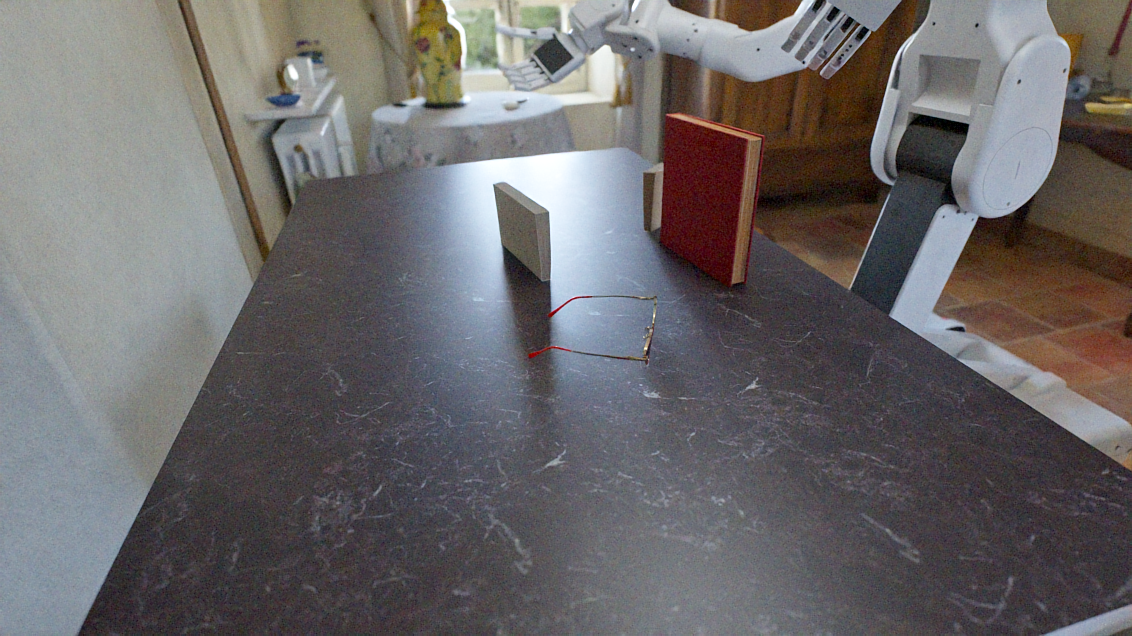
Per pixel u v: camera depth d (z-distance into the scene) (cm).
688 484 48.8
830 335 68.6
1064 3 235.4
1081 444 51.3
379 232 104.6
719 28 106.6
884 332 68.8
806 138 294.1
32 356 66.3
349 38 268.4
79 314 71.5
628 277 84.5
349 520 46.7
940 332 127.5
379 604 40.1
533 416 57.4
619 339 69.5
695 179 82.1
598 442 53.7
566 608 39.3
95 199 79.2
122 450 76.1
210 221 120.1
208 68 124.0
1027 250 262.5
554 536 44.6
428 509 47.4
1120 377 178.1
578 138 320.6
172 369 93.0
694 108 286.8
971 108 85.1
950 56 86.0
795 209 321.2
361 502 48.3
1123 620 42.2
